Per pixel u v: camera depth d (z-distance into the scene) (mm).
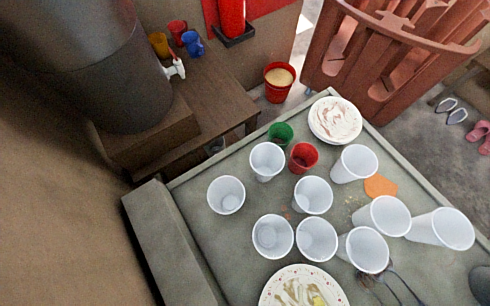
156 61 543
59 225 333
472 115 1705
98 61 406
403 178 657
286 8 1300
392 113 1293
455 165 1531
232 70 1464
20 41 321
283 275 520
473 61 1363
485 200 1432
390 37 967
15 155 331
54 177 385
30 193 316
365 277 547
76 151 510
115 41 393
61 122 522
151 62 511
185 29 945
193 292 457
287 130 642
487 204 1420
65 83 409
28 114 419
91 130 670
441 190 1457
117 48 403
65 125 532
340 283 543
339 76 1357
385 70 1389
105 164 623
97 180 525
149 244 494
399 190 642
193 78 873
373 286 535
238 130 1632
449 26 1399
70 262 313
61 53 351
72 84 413
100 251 388
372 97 1333
